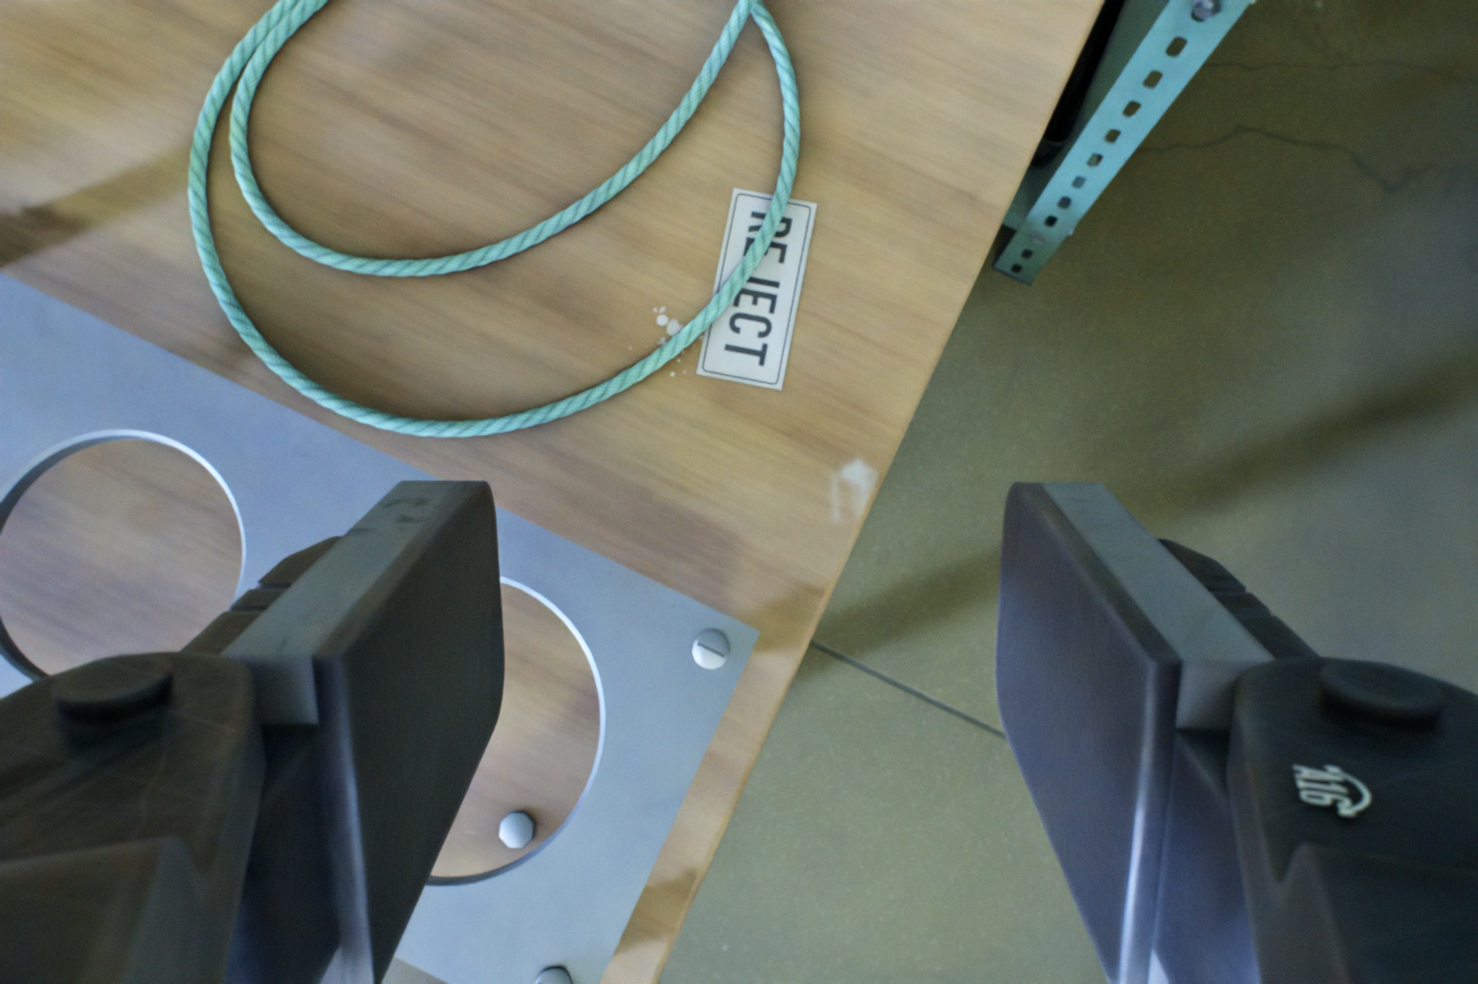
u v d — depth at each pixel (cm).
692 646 25.0
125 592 28.6
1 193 30.1
